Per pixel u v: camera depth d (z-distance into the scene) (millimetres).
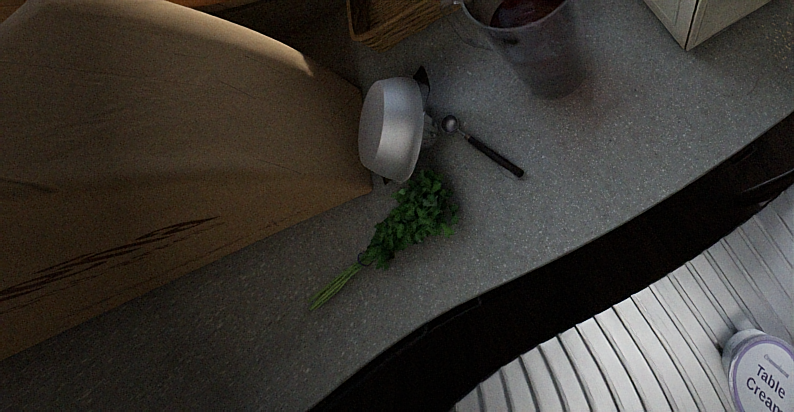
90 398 349
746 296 508
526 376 448
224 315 365
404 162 373
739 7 520
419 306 362
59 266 282
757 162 1356
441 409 929
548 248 410
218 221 319
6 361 369
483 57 542
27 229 237
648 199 443
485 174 454
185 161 254
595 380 445
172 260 345
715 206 1276
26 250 253
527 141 479
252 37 331
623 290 1122
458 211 426
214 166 264
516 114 498
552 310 1076
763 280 521
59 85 236
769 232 563
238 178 275
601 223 428
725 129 489
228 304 369
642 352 474
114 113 243
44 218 234
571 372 450
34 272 277
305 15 569
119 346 363
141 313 373
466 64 536
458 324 1032
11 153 218
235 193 291
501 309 1067
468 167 458
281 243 394
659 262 1175
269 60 339
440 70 530
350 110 454
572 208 436
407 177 390
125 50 260
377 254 365
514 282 1121
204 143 266
